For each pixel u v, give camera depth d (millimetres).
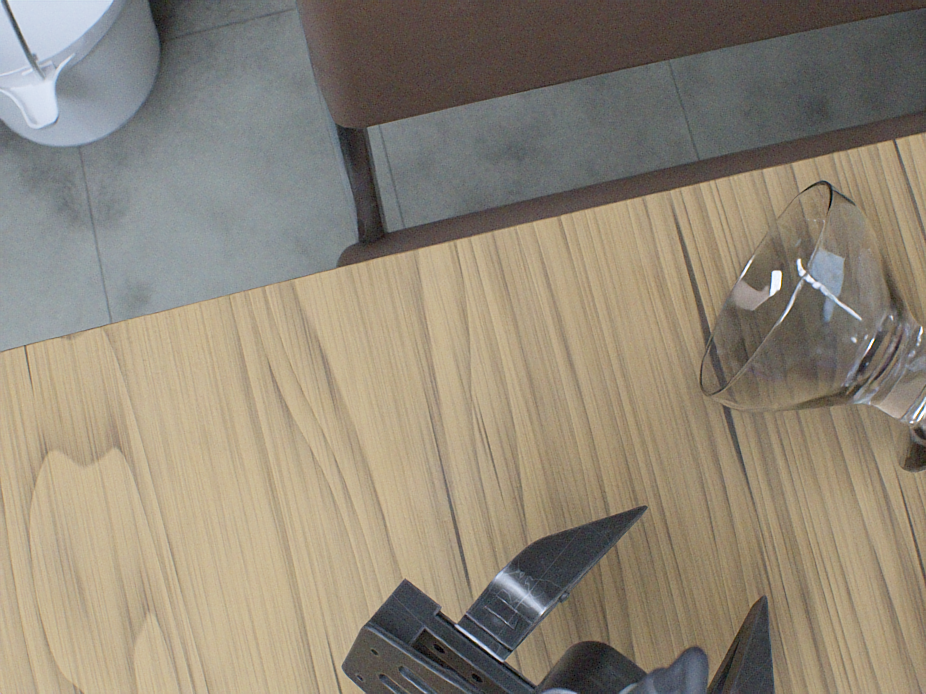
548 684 343
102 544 607
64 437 616
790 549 608
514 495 613
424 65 690
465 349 625
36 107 1178
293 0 1450
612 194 902
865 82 1435
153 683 596
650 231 636
